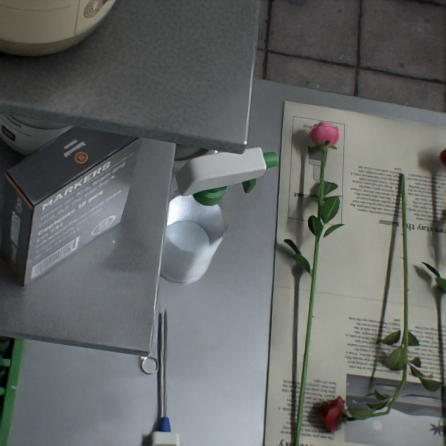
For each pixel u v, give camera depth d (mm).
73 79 542
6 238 802
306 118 1421
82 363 1252
